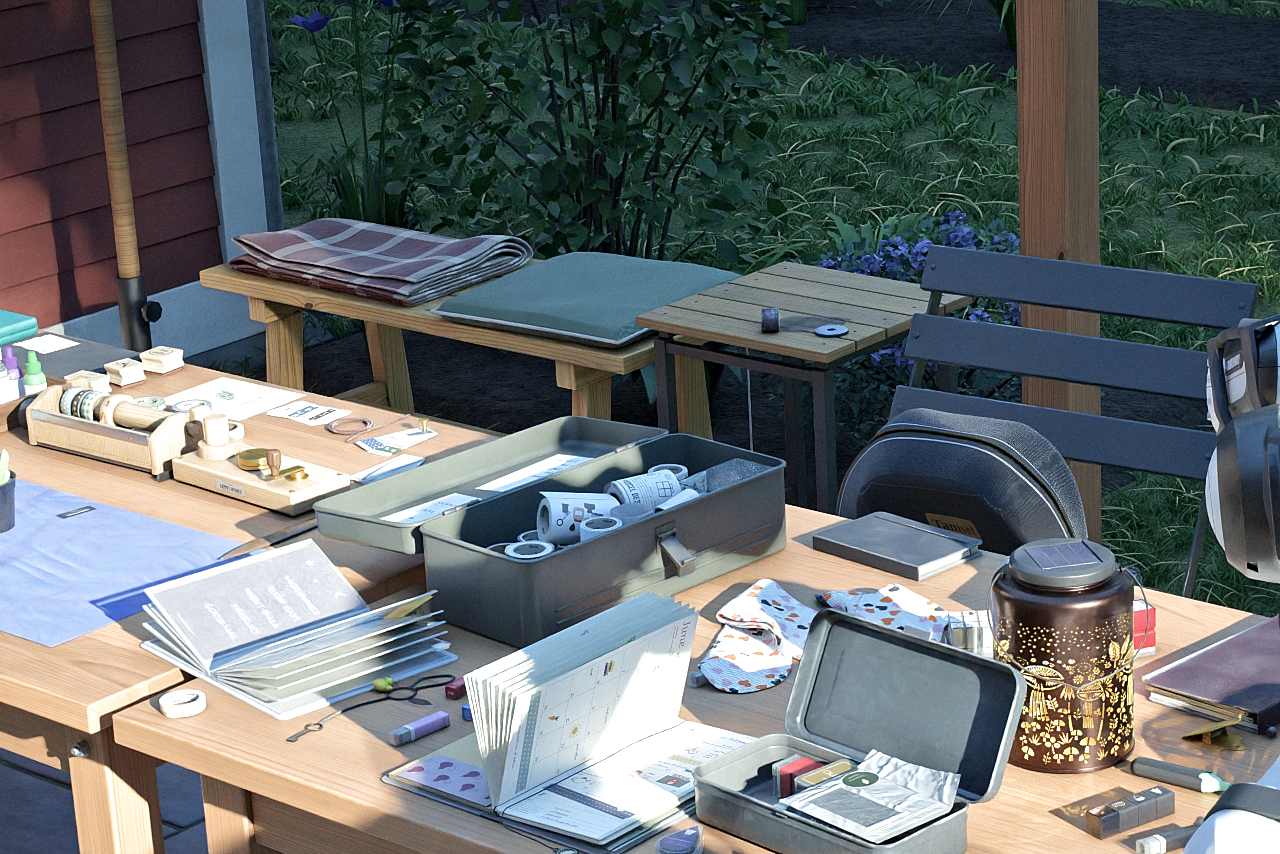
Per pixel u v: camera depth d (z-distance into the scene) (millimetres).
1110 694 2503
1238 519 1780
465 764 2577
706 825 2460
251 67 6156
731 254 6125
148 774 2892
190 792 4351
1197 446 3497
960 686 2435
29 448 3464
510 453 3179
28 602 3006
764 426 5619
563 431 3226
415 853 2600
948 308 4612
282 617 2872
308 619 2878
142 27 5948
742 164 6004
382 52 6115
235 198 6182
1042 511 3356
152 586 3030
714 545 2956
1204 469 3487
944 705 2442
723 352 4567
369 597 3003
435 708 2711
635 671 2557
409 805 2525
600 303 4798
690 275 4929
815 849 2366
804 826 2368
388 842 2620
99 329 5982
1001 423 3416
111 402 3423
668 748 2583
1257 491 1767
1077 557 2510
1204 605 2844
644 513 2919
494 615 2839
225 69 6105
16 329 3869
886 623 2794
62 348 3812
